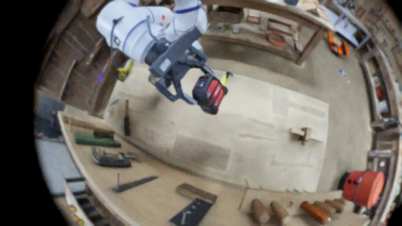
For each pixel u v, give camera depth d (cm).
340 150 121.7
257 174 43.9
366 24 104.0
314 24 83.5
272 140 47.1
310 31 180.2
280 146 46.4
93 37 80.1
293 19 90.8
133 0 20.4
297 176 42.7
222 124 49.1
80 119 29.8
